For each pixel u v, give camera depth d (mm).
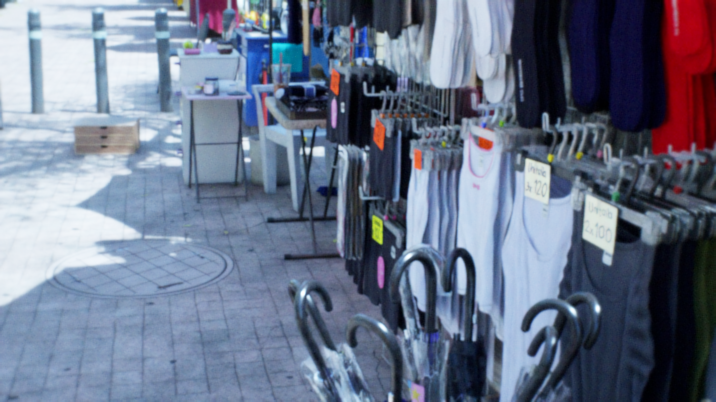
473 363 1697
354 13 3039
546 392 1534
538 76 2025
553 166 1884
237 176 5777
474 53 2609
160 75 8470
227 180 5882
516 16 2053
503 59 2293
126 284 4072
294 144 5259
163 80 8475
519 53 2053
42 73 8277
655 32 1721
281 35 7451
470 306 1734
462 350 1706
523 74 2048
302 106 4280
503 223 2145
